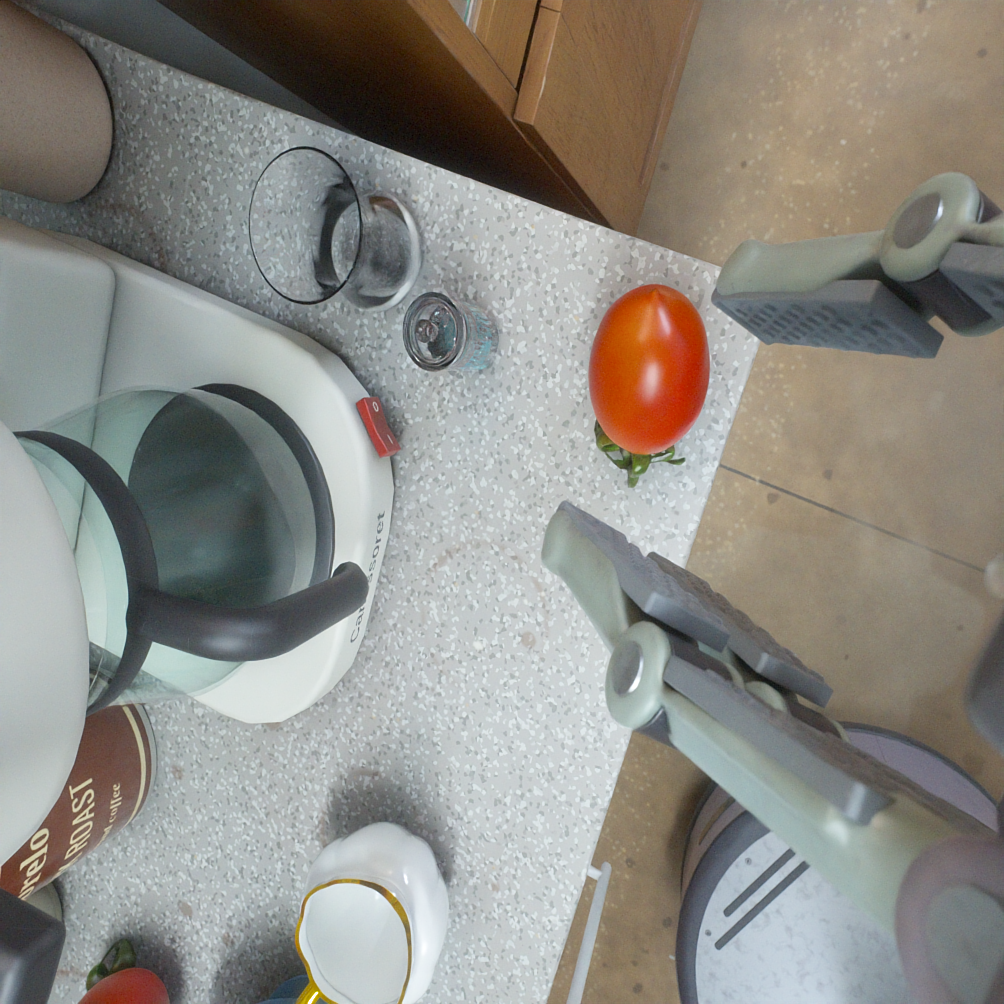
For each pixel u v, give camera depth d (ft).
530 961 1.433
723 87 3.902
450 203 1.307
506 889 1.430
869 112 3.735
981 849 0.220
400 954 1.438
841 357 3.890
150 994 1.571
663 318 1.025
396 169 1.327
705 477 1.238
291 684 1.358
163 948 1.684
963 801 3.372
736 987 3.551
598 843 4.578
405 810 1.473
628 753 4.458
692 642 0.449
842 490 3.961
